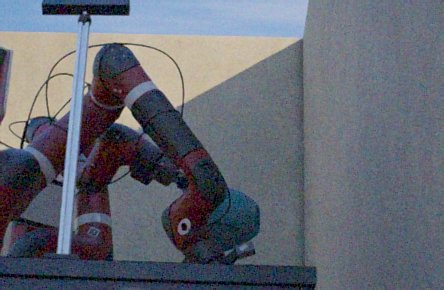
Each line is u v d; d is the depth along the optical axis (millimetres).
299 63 5101
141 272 1742
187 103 5008
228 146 4918
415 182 1983
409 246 2028
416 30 2008
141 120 2432
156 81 5056
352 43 3058
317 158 4155
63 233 1797
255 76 5070
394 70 2268
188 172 2369
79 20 1969
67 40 5145
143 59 5104
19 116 4975
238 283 1746
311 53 4584
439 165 1761
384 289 2330
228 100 5016
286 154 4904
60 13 1986
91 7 1978
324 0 4003
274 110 4997
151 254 4700
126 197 4810
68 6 1978
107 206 2998
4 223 2183
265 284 1748
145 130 2438
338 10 3475
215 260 2380
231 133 4946
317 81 4241
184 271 1745
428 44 1883
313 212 4280
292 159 4894
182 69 5083
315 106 4310
